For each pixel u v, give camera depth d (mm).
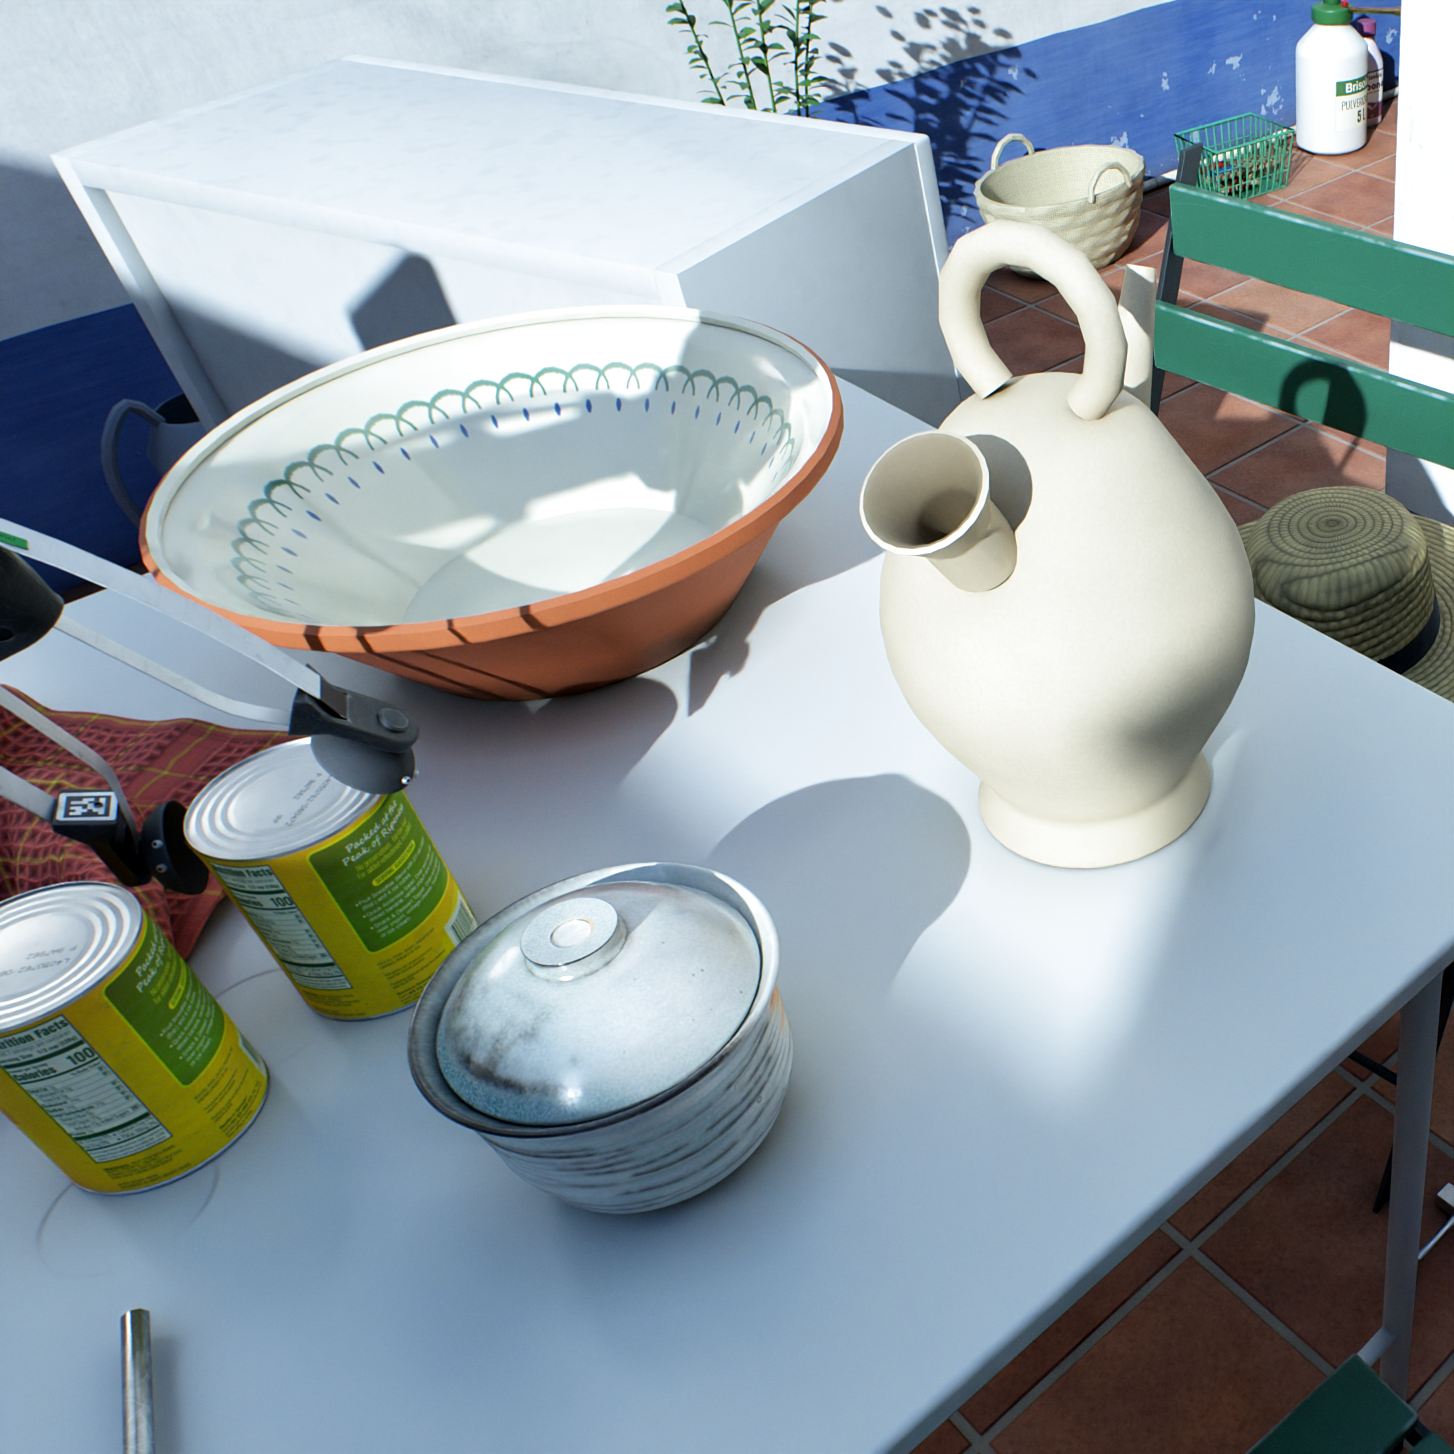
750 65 2598
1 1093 535
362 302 1355
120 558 2235
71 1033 528
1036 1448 1213
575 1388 517
